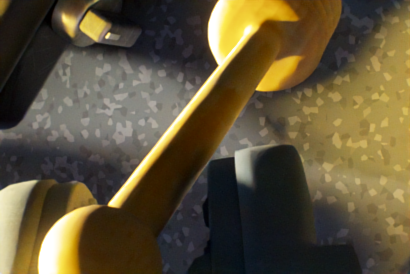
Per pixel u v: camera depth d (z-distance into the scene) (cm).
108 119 36.2
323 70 32.9
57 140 37.1
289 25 16.2
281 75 16.6
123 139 36.0
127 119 35.9
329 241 32.9
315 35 16.2
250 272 8.8
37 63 33.6
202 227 34.8
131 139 35.9
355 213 32.5
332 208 32.9
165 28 35.3
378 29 32.2
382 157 32.2
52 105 37.2
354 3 32.5
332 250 9.0
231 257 9.3
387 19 32.0
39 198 10.7
